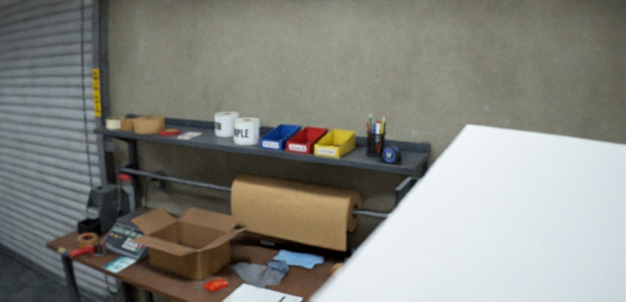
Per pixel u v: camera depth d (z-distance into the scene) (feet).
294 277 7.054
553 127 6.188
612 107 5.740
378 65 7.064
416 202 0.534
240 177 7.825
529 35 6.036
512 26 6.108
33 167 11.201
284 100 7.843
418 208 0.515
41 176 11.113
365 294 0.343
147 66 8.911
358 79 7.244
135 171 8.983
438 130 6.918
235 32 7.928
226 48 8.073
